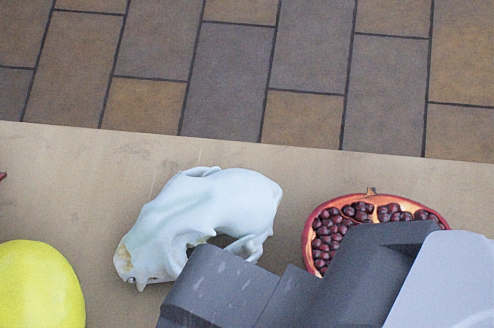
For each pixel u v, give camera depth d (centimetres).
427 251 47.9
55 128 90.3
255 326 54.5
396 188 86.3
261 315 54.7
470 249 46.4
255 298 55.3
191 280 55.6
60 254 78.9
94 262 84.1
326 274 51.4
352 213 79.9
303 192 86.5
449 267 46.4
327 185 86.7
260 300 55.2
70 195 87.1
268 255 83.8
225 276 55.8
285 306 55.0
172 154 88.7
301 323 50.1
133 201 86.6
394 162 87.5
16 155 89.2
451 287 45.6
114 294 82.6
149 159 88.5
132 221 85.7
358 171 87.2
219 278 55.7
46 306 75.1
